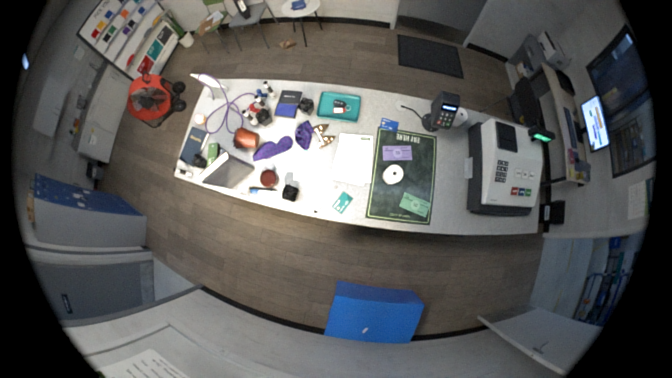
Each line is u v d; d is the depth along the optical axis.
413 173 0.845
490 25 1.606
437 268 1.482
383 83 2.014
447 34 2.038
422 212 0.795
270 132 0.948
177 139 2.047
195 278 1.577
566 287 0.958
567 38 0.916
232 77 2.207
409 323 1.096
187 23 2.337
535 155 0.614
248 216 1.745
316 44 2.232
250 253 1.646
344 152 0.882
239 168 0.791
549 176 1.481
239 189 0.883
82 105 1.396
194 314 1.019
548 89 1.492
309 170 0.883
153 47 2.024
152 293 1.453
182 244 1.690
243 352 0.819
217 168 0.672
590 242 1.024
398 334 1.073
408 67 2.054
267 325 1.273
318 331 1.344
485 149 0.712
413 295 1.325
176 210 1.802
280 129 0.948
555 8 0.777
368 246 1.604
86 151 1.514
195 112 1.029
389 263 1.545
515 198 0.628
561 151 1.301
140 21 1.531
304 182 0.871
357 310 1.172
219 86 1.025
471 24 1.733
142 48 1.813
